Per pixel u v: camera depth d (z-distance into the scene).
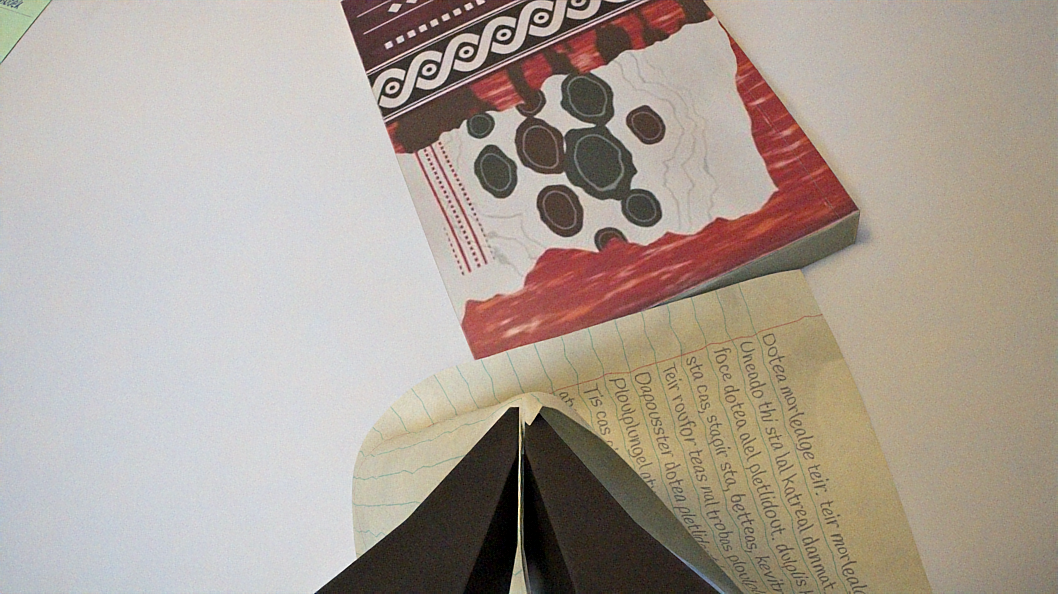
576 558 0.081
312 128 0.330
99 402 0.302
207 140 0.346
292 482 0.265
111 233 0.339
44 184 0.368
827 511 0.216
